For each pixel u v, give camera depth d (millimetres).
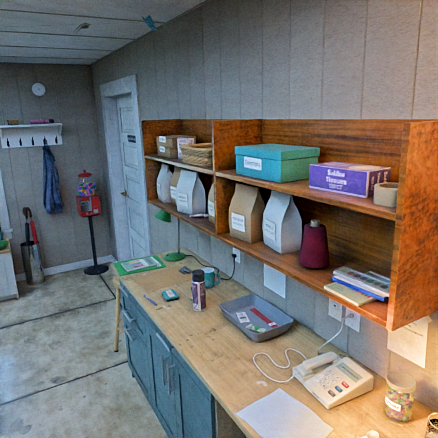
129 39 3067
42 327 3562
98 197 4584
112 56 3732
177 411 1961
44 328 3544
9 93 4163
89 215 4570
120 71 3587
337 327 1596
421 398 1297
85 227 4853
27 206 4475
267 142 1807
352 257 1460
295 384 1401
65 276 4680
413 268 1020
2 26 2487
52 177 4411
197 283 1898
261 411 1280
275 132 1745
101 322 3612
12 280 4054
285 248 1553
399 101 1203
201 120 2340
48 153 4398
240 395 1356
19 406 2596
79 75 4468
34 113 4319
